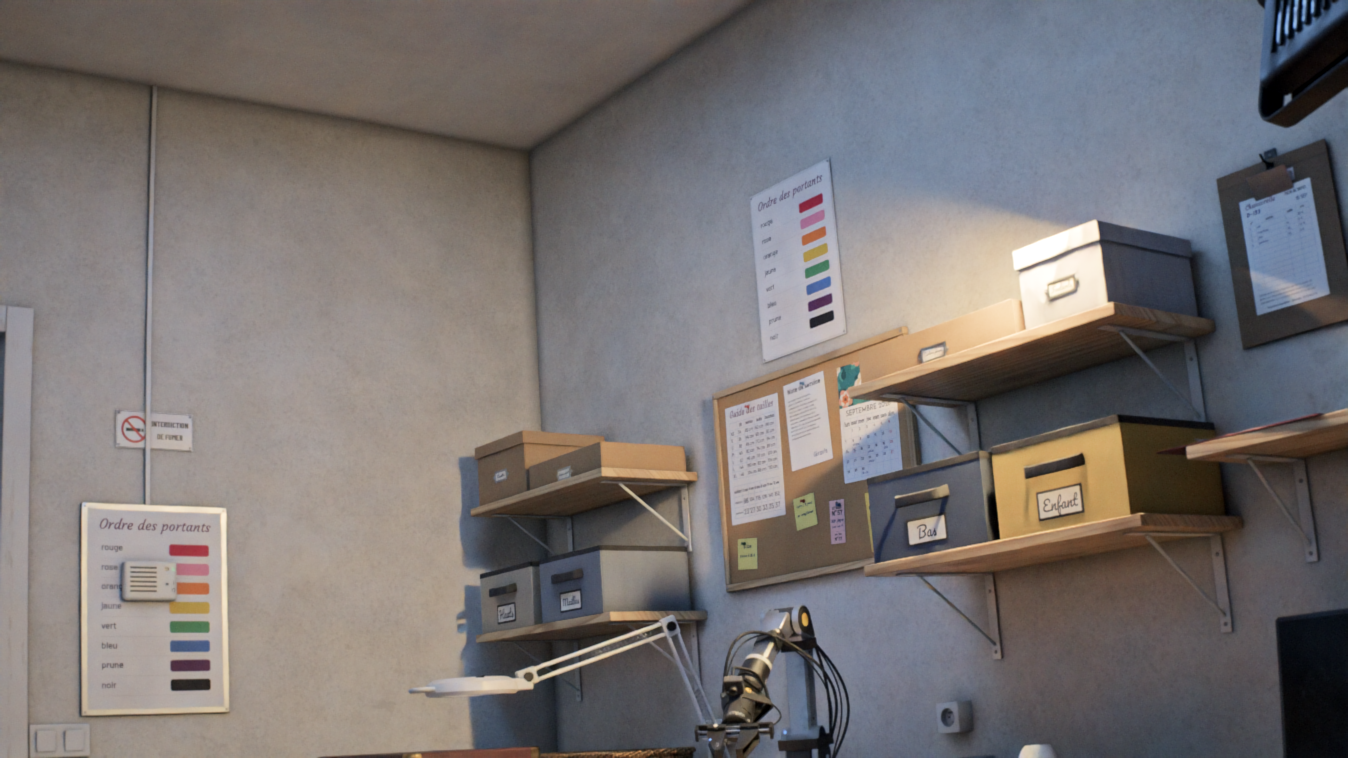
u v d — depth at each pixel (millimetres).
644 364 4208
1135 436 2520
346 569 4177
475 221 4669
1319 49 1020
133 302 3986
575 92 4412
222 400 4074
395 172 4542
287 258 4276
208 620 3906
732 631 3798
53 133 3951
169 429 3966
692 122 4104
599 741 4256
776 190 3776
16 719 3568
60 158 3949
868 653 3386
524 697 4409
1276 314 2579
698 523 3949
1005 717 3038
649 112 4282
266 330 4193
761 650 3069
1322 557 2481
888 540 2942
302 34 3916
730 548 3807
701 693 3662
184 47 3930
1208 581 2668
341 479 4227
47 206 3901
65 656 3684
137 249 4023
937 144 3325
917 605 3272
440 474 4411
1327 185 2510
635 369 4243
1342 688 2269
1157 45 2843
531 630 4021
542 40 4060
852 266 3529
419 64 4151
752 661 3028
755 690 2977
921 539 2869
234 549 4003
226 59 4023
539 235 4742
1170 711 2710
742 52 3941
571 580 3887
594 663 4306
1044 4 3089
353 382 4314
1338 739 2257
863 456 3429
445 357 4505
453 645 4314
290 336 4231
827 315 3583
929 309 3311
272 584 4043
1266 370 2601
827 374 3553
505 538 4489
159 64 4016
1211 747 2630
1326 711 2284
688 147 4111
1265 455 2452
